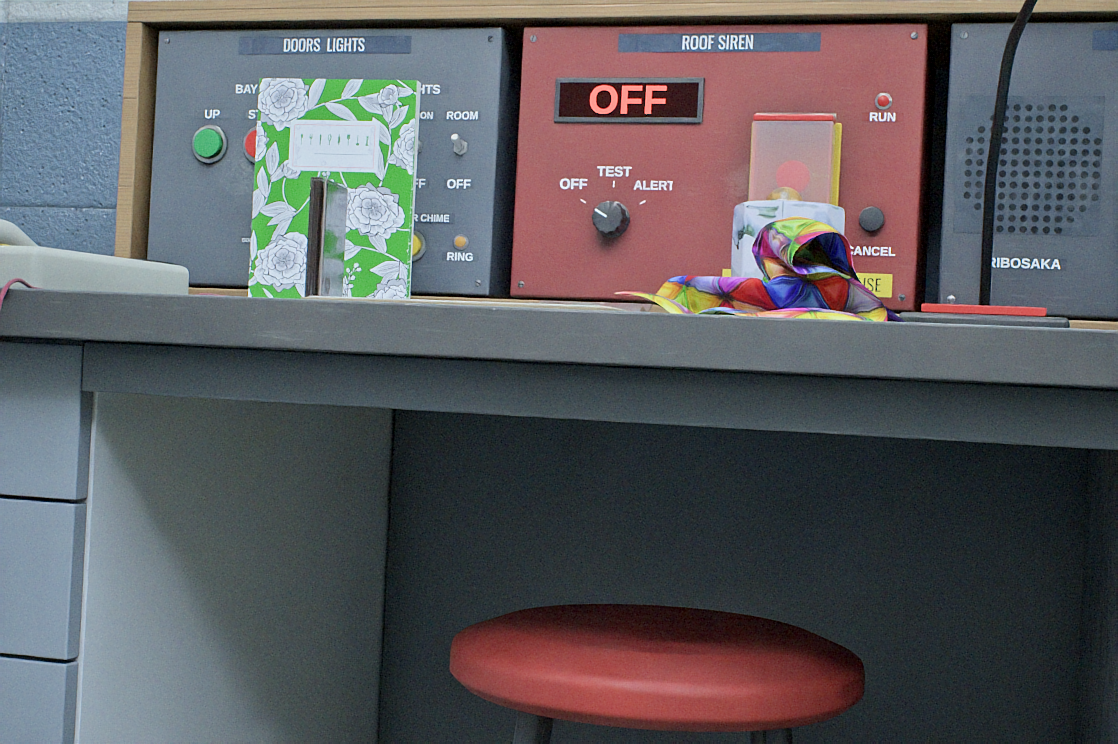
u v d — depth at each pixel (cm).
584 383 103.7
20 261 126.2
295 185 144.4
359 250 143.1
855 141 141.7
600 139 147.8
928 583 157.2
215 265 157.7
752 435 162.1
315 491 154.4
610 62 147.7
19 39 191.1
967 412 97.4
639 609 137.7
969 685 156.0
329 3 154.0
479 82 151.0
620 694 112.5
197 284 158.3
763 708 113.6
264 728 145.9
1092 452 147.3
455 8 150.7
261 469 142.9
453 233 151.3
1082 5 136.0
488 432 169.3
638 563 164.8
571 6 147.7
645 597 164.5
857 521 159.1
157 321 107.4
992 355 93.3
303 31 155.8
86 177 188.3
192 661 132.1
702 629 128.2
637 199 146.7
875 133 141.3
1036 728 154.3
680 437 164.0
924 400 98.1
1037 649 154.4
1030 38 138.0
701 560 163.1
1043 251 137.3
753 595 161.7
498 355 101.1
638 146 146.8
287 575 149.2
